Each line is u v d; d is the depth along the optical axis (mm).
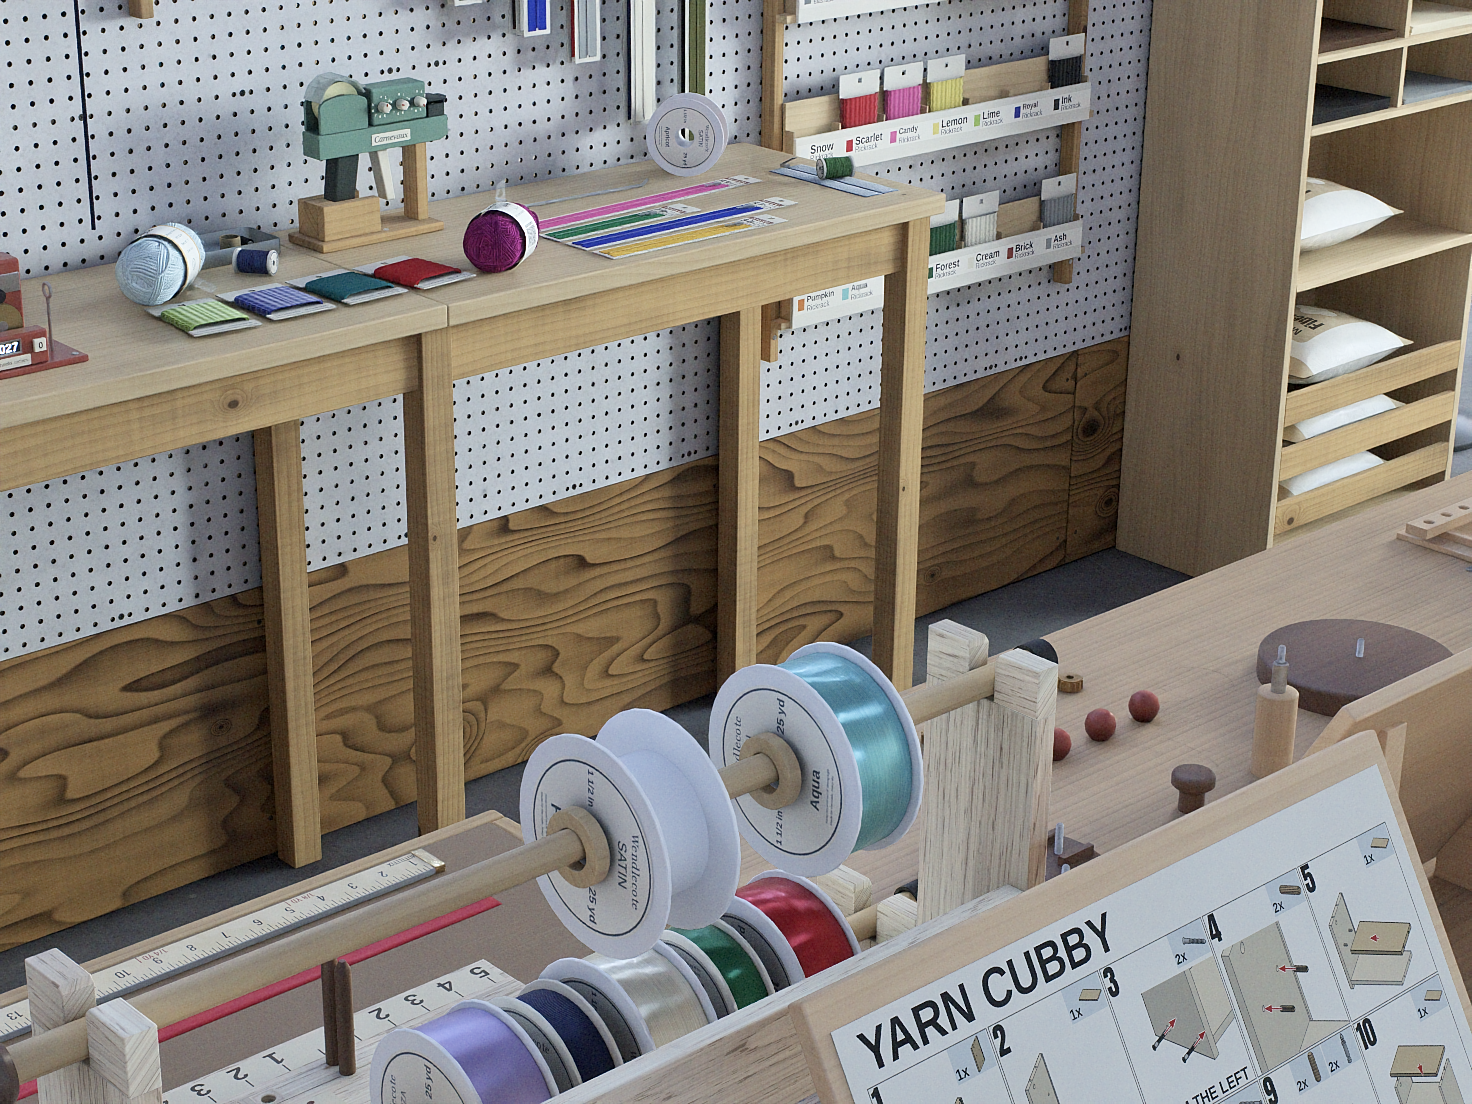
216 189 3386
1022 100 4297
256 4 3350
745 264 3514
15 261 2893
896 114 4119
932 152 4275
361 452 3662
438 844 1884
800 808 1311
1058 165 4496
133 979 1698
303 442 3593
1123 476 4848
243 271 3259
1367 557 2533
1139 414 4783
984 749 1415
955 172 4326
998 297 4487
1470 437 5477
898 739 1299
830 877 1539
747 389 4062
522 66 3663
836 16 3960
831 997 1203
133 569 3463
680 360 4025
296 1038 1602
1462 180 4799
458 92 3602
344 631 3731
